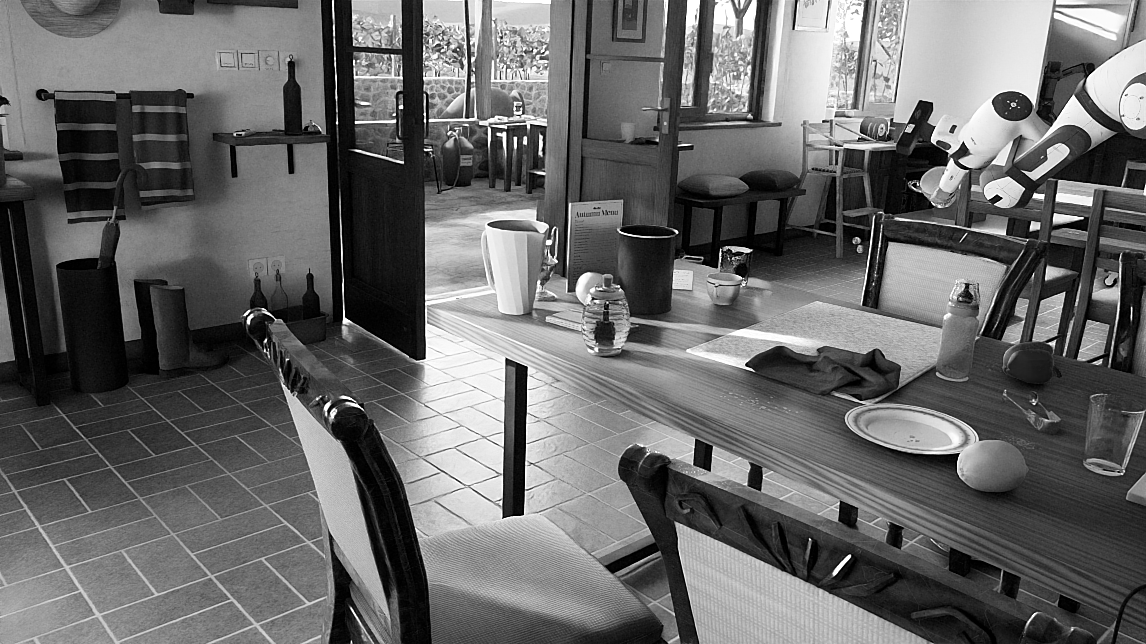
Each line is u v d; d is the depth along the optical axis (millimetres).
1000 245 2285
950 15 6161
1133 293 2112
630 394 1631
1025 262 2236
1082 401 1651
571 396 3653
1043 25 5739
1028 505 1253
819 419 1519
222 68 3827
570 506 2781
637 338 1902
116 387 3524
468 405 3519
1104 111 1509
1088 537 1174
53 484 2782
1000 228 6426
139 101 3552
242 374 3739
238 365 3838
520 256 1972
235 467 2939
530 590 1509
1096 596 1093
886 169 6852
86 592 2259
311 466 1430
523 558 1598
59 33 3405
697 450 2568
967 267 2329
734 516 898
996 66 5992
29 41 3350
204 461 2971
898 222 2484
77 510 2639
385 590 1240
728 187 5778
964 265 2335
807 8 6428
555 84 5307
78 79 3486
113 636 2100
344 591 1537
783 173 6197
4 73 3321
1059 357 1895
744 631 968
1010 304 2246
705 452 2550
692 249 6195
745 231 6570
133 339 3852
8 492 2723
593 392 1704
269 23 3924
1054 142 1583
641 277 2050
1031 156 1633
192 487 2799
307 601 2260
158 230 3816
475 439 3221
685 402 1568
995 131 1735
